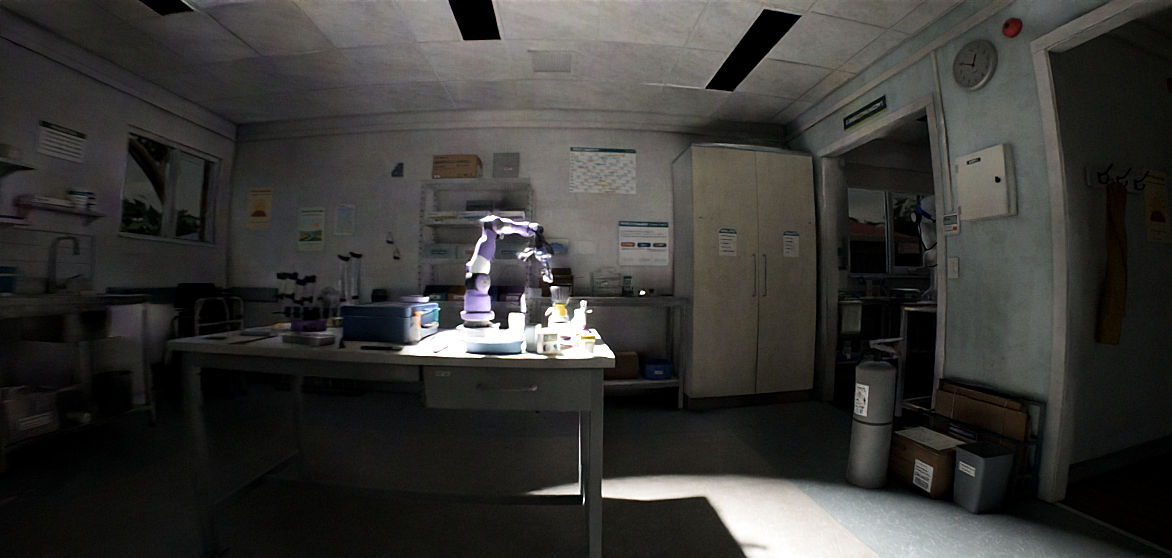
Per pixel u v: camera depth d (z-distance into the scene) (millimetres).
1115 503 1251
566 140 3830
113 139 2263
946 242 2091
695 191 3296
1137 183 1534
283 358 1179
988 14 1642
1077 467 1478
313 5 2014
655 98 3568
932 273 2598
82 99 2001
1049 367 1453
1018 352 1615
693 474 2129
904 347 2728
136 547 1085
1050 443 1403
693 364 3272
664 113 3888
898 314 4070
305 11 2056
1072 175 1392
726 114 3846
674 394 3776
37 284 1785
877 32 2235
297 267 3616
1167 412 1563
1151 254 1559
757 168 3341
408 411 3119
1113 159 1540
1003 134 1675
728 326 3299
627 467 2249
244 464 1869
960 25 1821
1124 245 1390
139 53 2145
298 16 2091
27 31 1606
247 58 2449
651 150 3887
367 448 2312
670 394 3852
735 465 2212
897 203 4145
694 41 2601
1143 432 1541
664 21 2387
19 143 1653
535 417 3153
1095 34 1225
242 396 3045
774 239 3341
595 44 2677
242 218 3573
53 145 1846
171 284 2865
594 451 1241
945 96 2018
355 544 1363
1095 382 1504
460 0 2123
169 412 2443
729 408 3336
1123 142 1552
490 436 2696
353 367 1198
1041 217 1506
